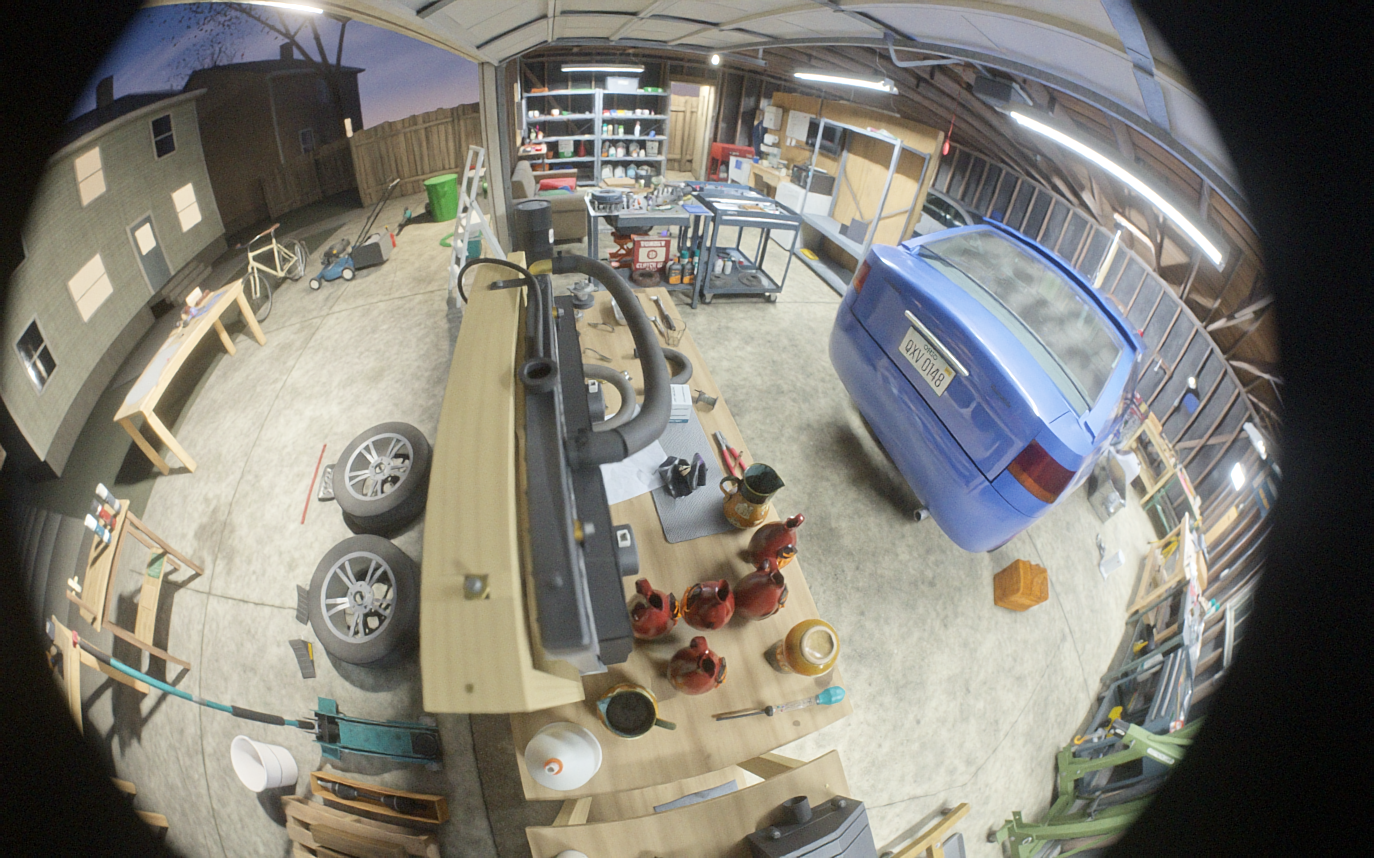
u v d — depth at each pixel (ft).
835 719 1.909
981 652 3.889
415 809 2.309
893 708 3.596
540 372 1.582
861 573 5.245
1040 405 2.692
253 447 5.963
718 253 12.051
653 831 1.289
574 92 14.837
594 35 6.793
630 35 6.805
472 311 1.846
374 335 8.964
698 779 2.814
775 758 2.150
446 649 0.789
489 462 1.219
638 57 14.826
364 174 18.173
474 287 2.026
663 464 3.375
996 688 3.309
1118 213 3.610
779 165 14.130
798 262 13.451
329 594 3.911
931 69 4.912
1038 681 3.042
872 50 10.759
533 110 16.377
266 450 5.976
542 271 2.548
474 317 1.807
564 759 1.471
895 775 2.785
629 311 2.251
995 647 3.873
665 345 4.724
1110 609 3.301
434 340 8.821
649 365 1.855
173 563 3.196
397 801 2.242
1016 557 5.077
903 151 8.279
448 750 3.146
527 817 2.647
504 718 3.630
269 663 3.122
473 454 1.236
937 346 3.867
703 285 9.914
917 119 13.540
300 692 3.025
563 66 12.580
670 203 8.568
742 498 2.813
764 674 2.216
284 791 1.615
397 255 12.829
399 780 2.614
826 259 13.283
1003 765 2.136
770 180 13.775
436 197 14.347
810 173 11.317
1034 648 3.572
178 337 4.967
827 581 5.184
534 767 1.458
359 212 18.918
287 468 5.771
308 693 3.071
